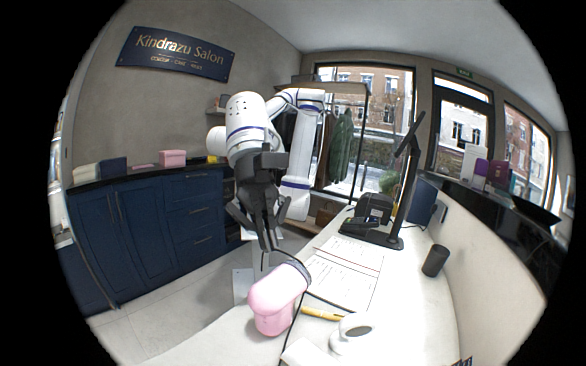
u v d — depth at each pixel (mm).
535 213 59
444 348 141
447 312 243
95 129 294
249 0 762
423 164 1637
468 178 323
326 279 392
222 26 851
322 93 798
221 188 1188
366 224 635
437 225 648
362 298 330
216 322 211
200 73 919
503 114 911
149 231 669
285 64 1806
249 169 272
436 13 512
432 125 1511
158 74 621
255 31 1184
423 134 1575
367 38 1355
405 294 342
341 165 1586
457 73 1149
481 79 970
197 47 766
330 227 713
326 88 1624
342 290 356
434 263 391
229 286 1035
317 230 1830
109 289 267
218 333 188
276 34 1443
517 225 71
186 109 971
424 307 284
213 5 614
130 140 611
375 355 179
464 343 116
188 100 956
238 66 1243
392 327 243
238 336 197
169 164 793
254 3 825
